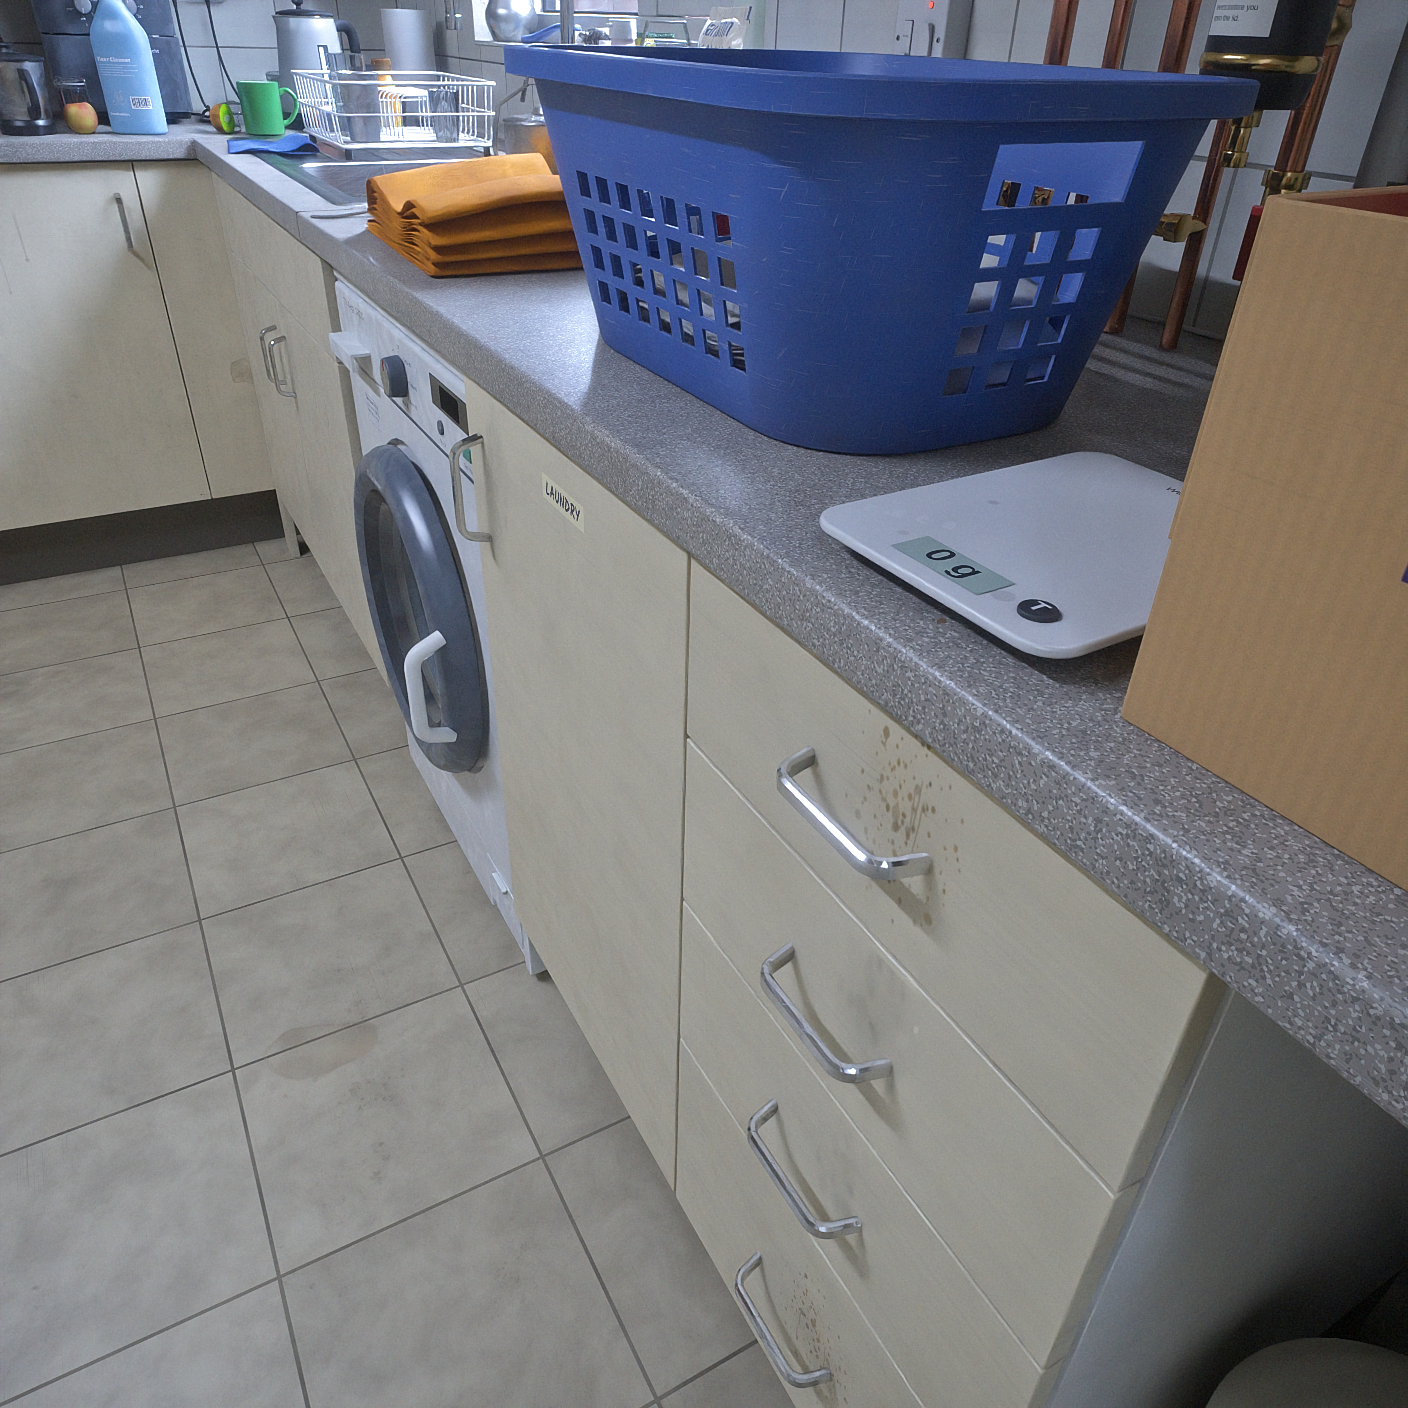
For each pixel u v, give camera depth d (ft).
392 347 4.096
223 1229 3.821
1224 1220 1.867
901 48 3.824
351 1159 4.069
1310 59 2.297
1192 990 1.287
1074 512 1.819
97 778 6.008
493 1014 4.679
